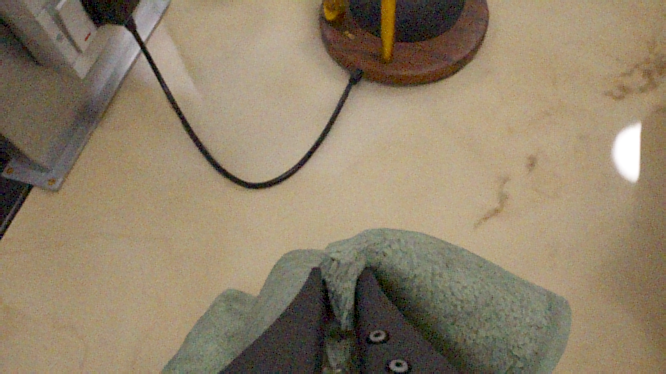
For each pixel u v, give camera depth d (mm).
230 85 440
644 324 322
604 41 432
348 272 114
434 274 132
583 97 406
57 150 408
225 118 424
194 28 476
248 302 328
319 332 100
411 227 365
